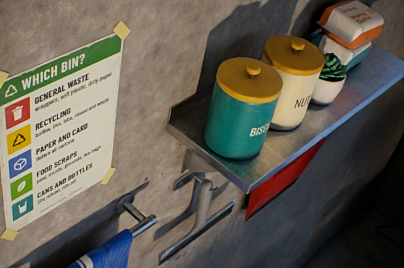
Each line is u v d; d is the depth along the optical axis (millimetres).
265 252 2210
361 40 1275
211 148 1078
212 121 1051
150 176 1193
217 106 1025
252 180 1043
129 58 920
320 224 2651
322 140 1676
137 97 999
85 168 1003
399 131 2800
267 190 1590
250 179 1044
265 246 2160
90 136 961
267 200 1707
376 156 2722
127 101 984
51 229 1034
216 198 1527
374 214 3241
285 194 1966
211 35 1058
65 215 1042
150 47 944
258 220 1909
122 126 1015
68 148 935
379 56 1412
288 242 2391
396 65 1396
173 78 1048
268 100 988
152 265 1469
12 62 744
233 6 1057
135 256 1363
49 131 876
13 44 728
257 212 1732
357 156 2432
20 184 896
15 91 776
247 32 1149
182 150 1232
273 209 1963
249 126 1019
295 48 1076
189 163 1270
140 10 873
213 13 1022
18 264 1019
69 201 1026
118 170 1088
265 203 1719
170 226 1412
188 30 996
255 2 1106
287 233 2292
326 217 2661
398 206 3171
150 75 990
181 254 1573
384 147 2744
